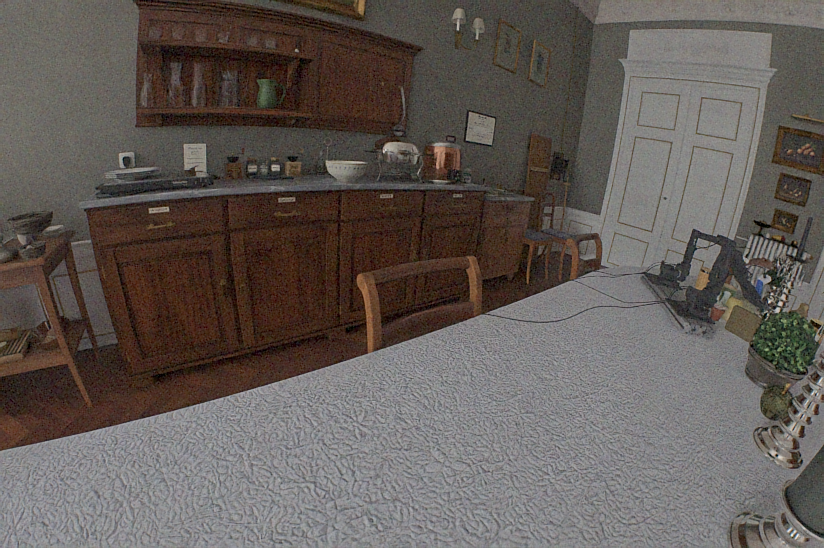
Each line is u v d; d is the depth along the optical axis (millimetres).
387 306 2165
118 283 1121
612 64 3494
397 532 331
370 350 717
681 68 2821
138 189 1112
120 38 1116
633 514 346
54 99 1014
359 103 2102
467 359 688
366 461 427
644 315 981
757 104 2295
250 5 1405
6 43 745
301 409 501
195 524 288
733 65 2336
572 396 592
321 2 1657
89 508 253
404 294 2237
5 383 1015
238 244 1430
